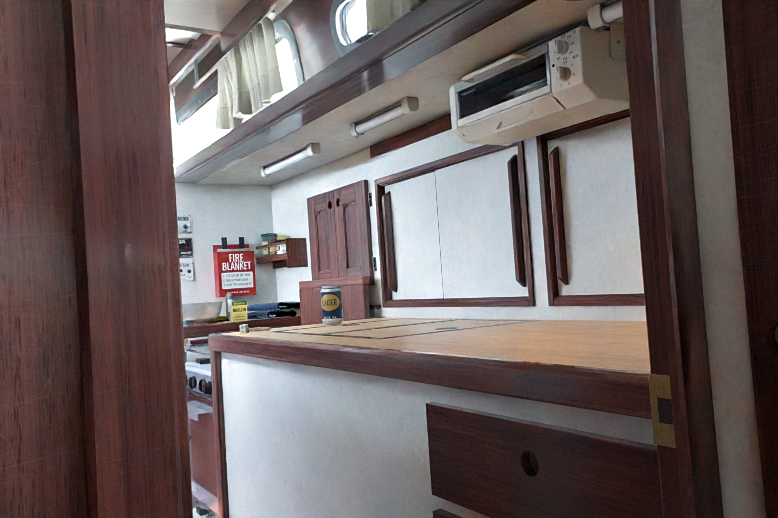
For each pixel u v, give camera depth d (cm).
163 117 44.3
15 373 35.2
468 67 158.7
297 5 189.7
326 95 173.5
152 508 37.3
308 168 277.9
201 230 299.5
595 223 158.9
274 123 199.5
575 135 163.0
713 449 64.3
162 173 38.8
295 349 148.2
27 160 36.1
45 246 36.3
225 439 199.1
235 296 305.7
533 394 86.8
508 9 125.1
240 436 188.2
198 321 272.2
